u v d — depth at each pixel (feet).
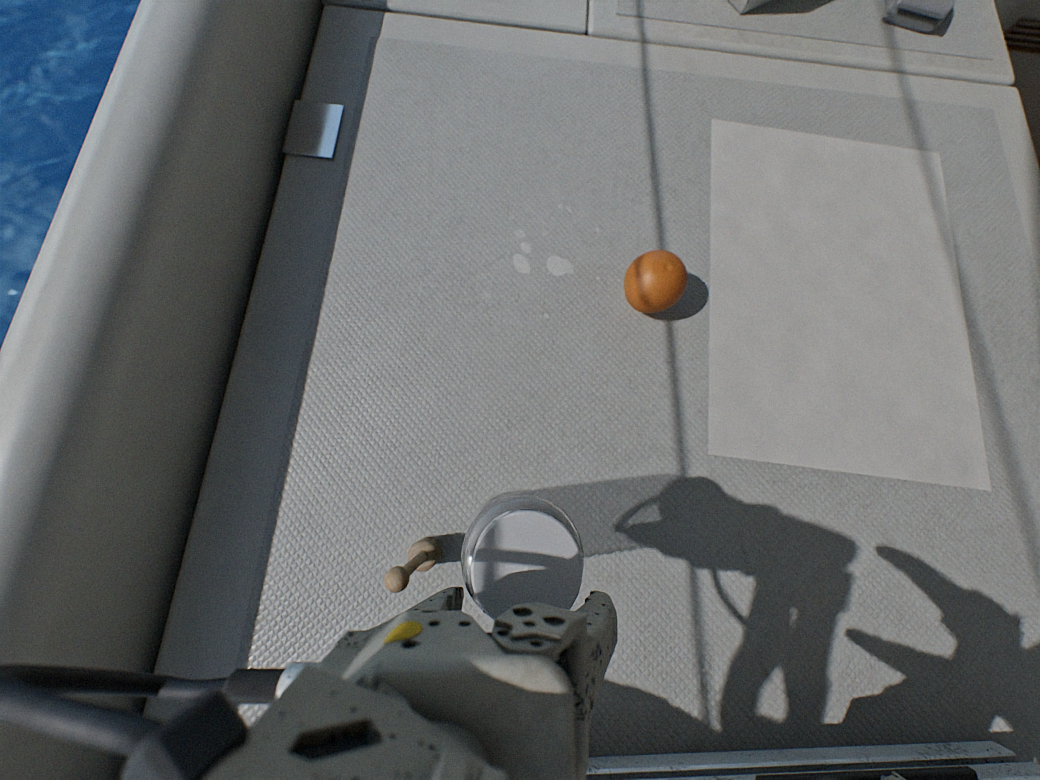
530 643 0.347
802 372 1.192
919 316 1.258
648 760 0.919
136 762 0.197
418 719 0.279
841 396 1.181
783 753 0.942
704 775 0.895
